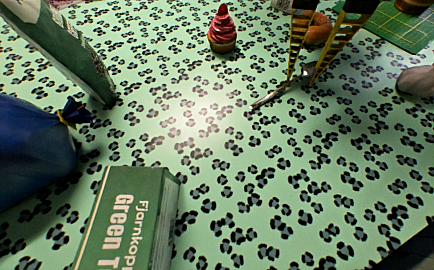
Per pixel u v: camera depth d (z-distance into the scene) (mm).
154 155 265
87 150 267
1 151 168
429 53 367
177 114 297
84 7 417
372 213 236
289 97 316
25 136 182
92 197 238
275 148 273
